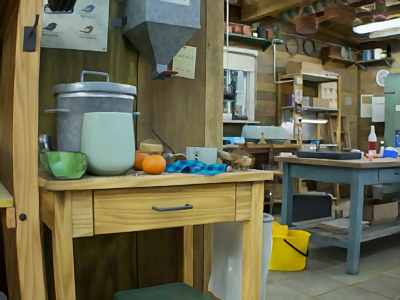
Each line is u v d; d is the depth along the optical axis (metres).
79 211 1.018
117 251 1.582
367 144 6.633
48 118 1.430
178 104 1.689
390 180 3.038
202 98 1.744
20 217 0.857
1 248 1.357
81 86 1.182
